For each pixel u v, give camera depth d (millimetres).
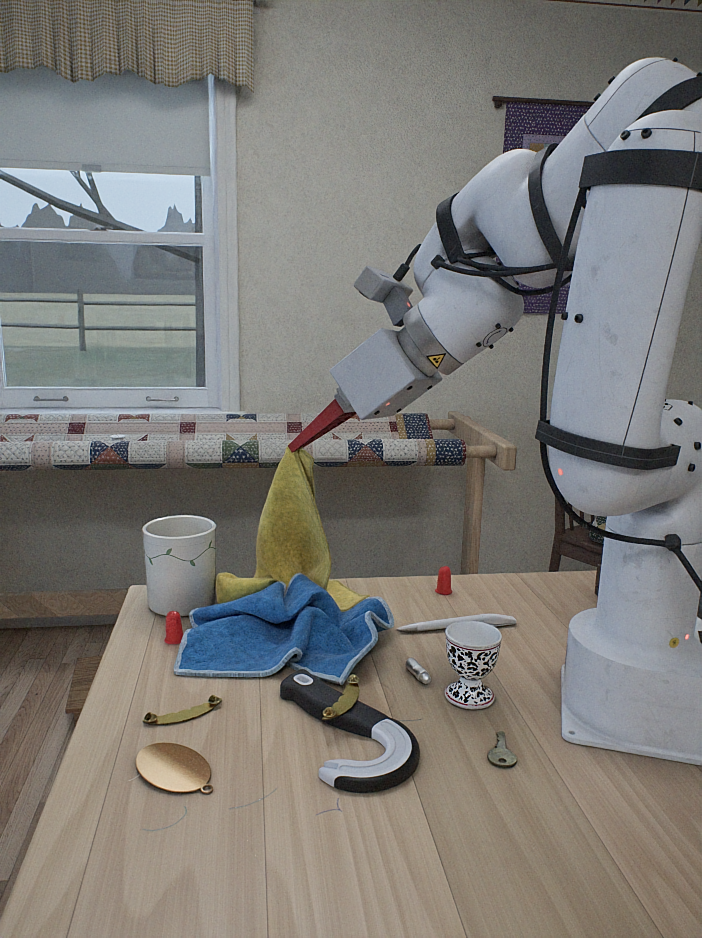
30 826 1744
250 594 830
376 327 2667
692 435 548
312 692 650
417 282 739
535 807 534
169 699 663
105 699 660
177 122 2452
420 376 728
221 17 2295
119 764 572
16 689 2328
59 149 2424
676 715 584
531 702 670
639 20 2538
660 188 446
